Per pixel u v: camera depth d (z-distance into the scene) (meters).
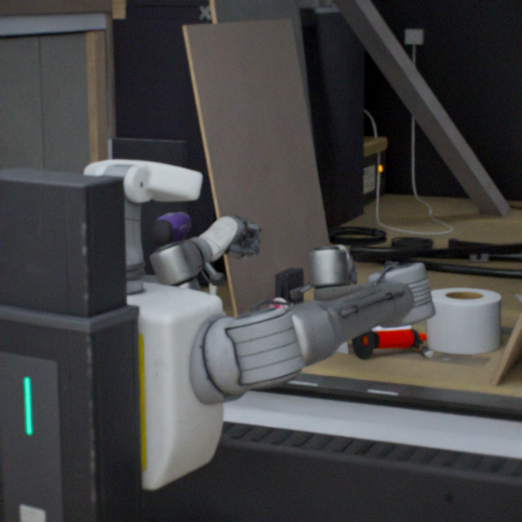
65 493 1.950
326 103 4.091
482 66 4.703
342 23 4.173
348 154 4.309
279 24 3.431
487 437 2.441
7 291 1.966
